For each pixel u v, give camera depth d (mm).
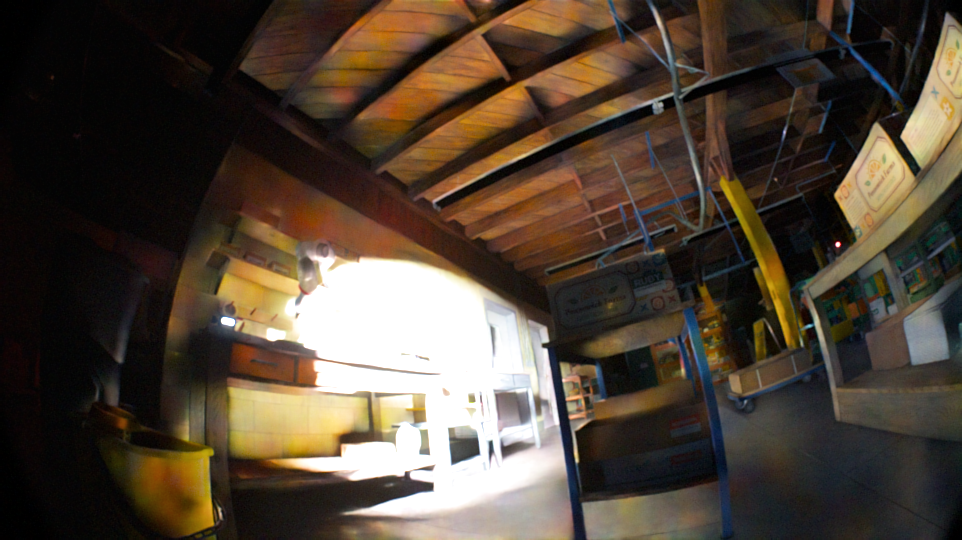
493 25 1855
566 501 1233
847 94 2013
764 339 3624
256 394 1464
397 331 2811
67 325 401
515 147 3379
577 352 1206
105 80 1047
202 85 1935
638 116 2384
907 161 287
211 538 344
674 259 6488
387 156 3038
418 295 3259
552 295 1051
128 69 1109
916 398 275
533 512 1154
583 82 2638
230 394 1308
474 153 3268
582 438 860
